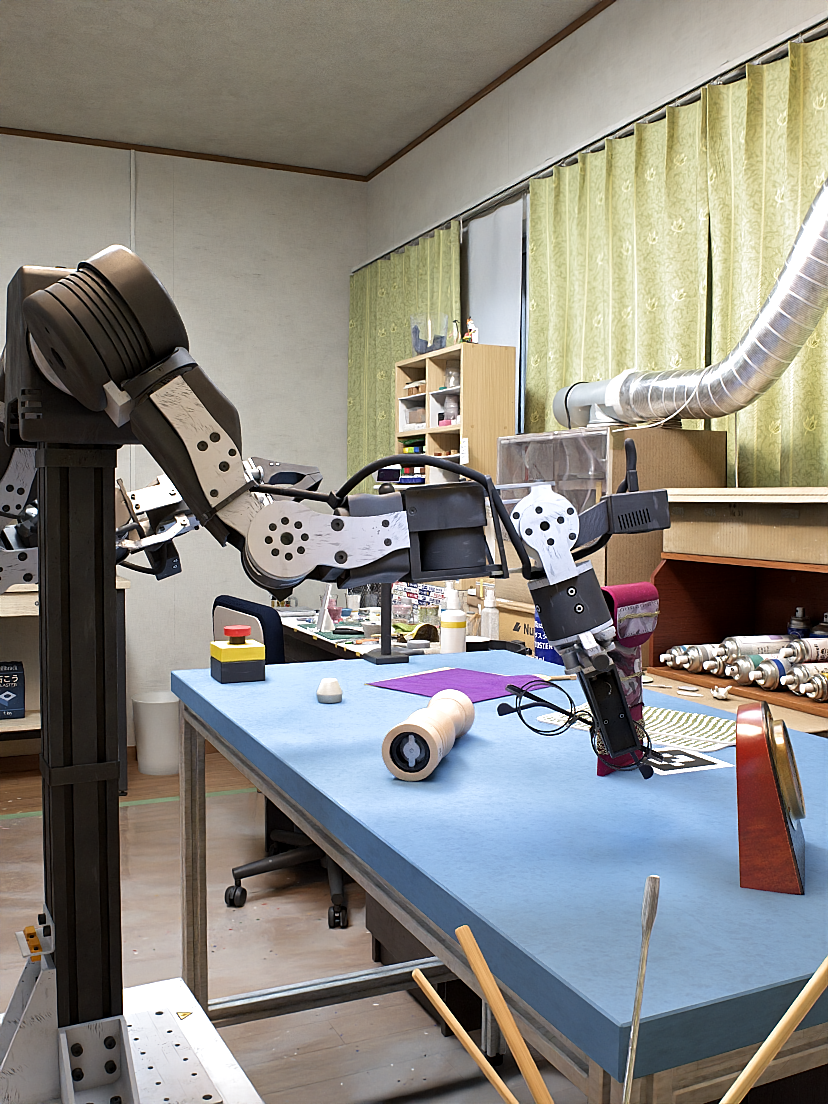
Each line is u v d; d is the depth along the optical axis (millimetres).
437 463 777
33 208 3772
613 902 694
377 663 1689
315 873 2819
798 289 1729
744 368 1831
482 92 3364
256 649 1526
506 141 3250
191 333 4039
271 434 4194
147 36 2975
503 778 1005
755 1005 567
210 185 4044
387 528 780
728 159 2239
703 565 1995
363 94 3422
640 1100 550
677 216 2370
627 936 639
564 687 1494
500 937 647
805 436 2022
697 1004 551
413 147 3879
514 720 1270
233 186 4082
